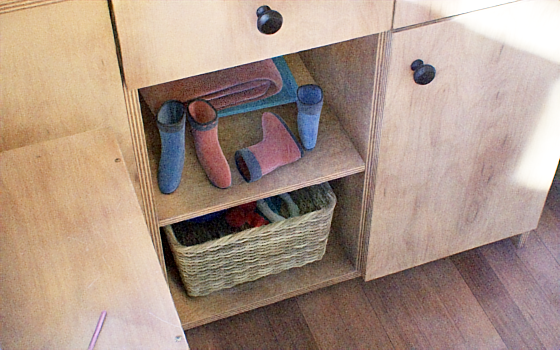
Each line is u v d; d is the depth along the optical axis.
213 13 1.061
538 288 1.692
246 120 1.471
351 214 1.539
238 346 1.596
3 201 0.969
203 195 1.352
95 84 1.093
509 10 1.246
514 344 1.604
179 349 0.840
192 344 1.598
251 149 1.369
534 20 1.279
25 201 0.970
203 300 1.556
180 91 1.437
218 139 1.439
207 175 1.372
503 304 1.665
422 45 1.231
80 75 1.075
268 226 1.470
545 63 1.357
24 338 0.847
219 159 1.359
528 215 1.649
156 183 1.369
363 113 1.351
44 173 0.999
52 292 0.885
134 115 1.151
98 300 0.878
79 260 0.913
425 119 1.345
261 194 1.361
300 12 1.109
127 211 0.961
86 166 1.008
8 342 0.843
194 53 1.093
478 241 1.648
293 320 1.636
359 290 1.685
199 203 1.341
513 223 1.649
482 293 1.683
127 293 0.884
